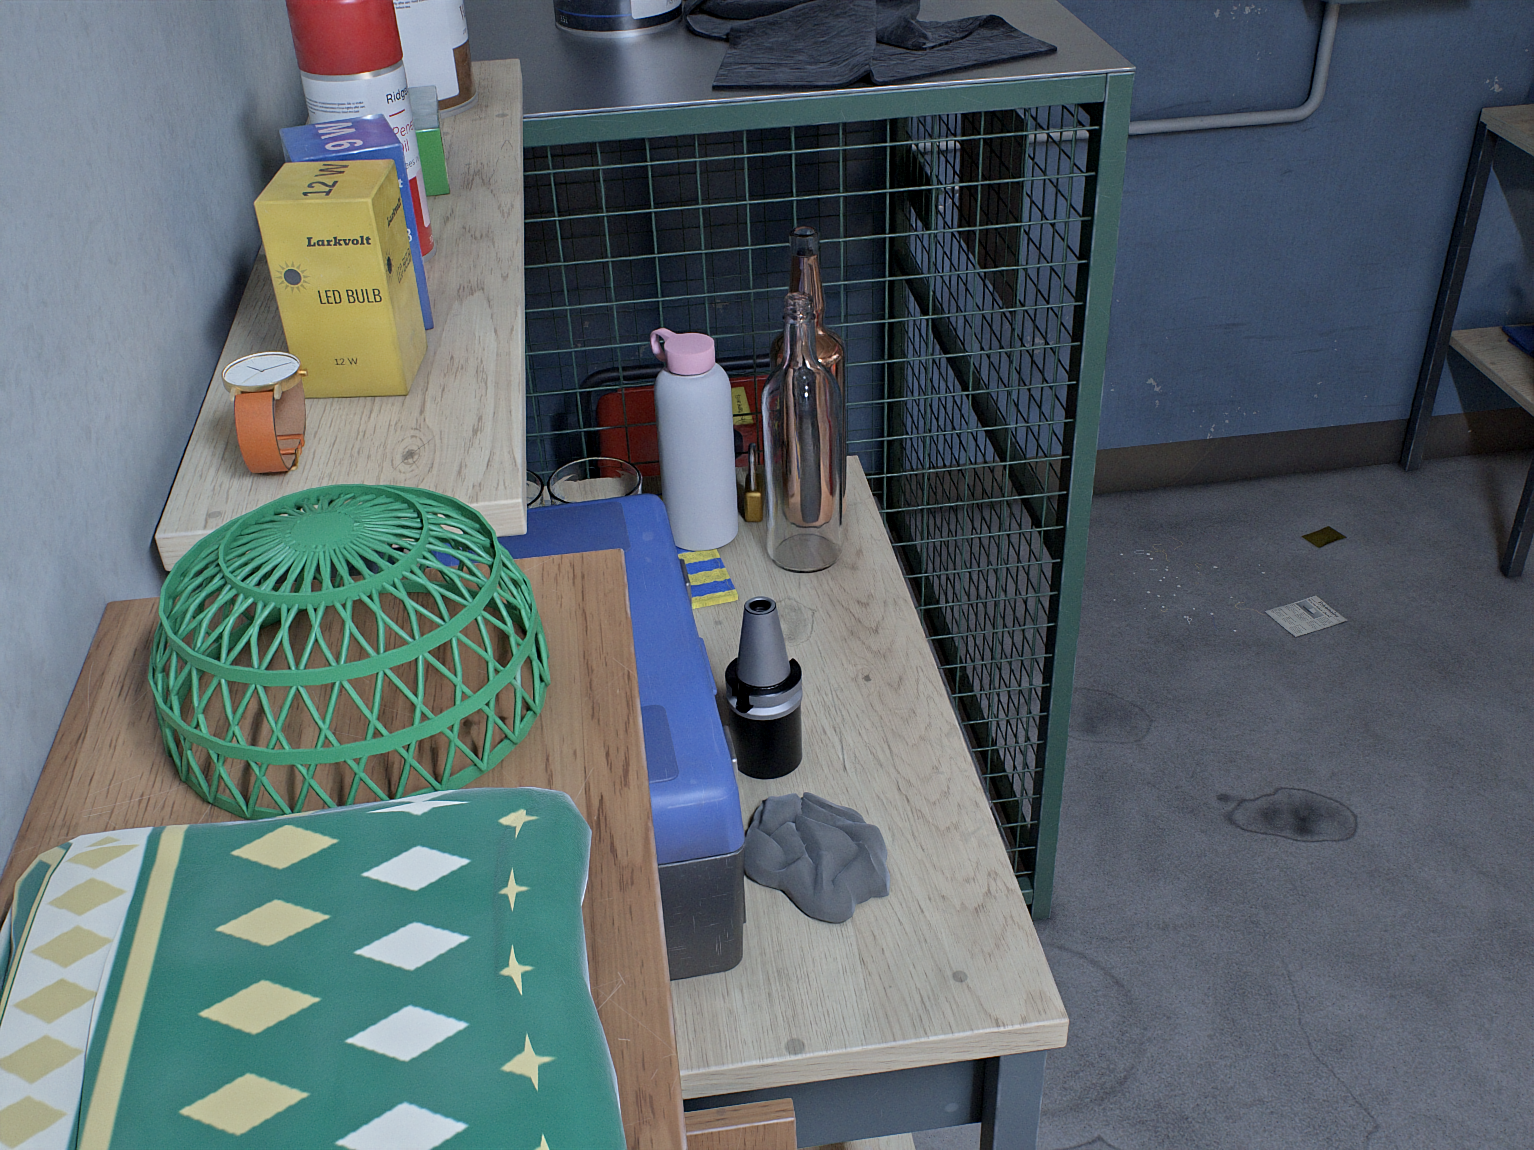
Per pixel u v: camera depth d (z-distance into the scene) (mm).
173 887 500
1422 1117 1960
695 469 1487
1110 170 1611
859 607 1463
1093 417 1780
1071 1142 1948
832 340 1481
